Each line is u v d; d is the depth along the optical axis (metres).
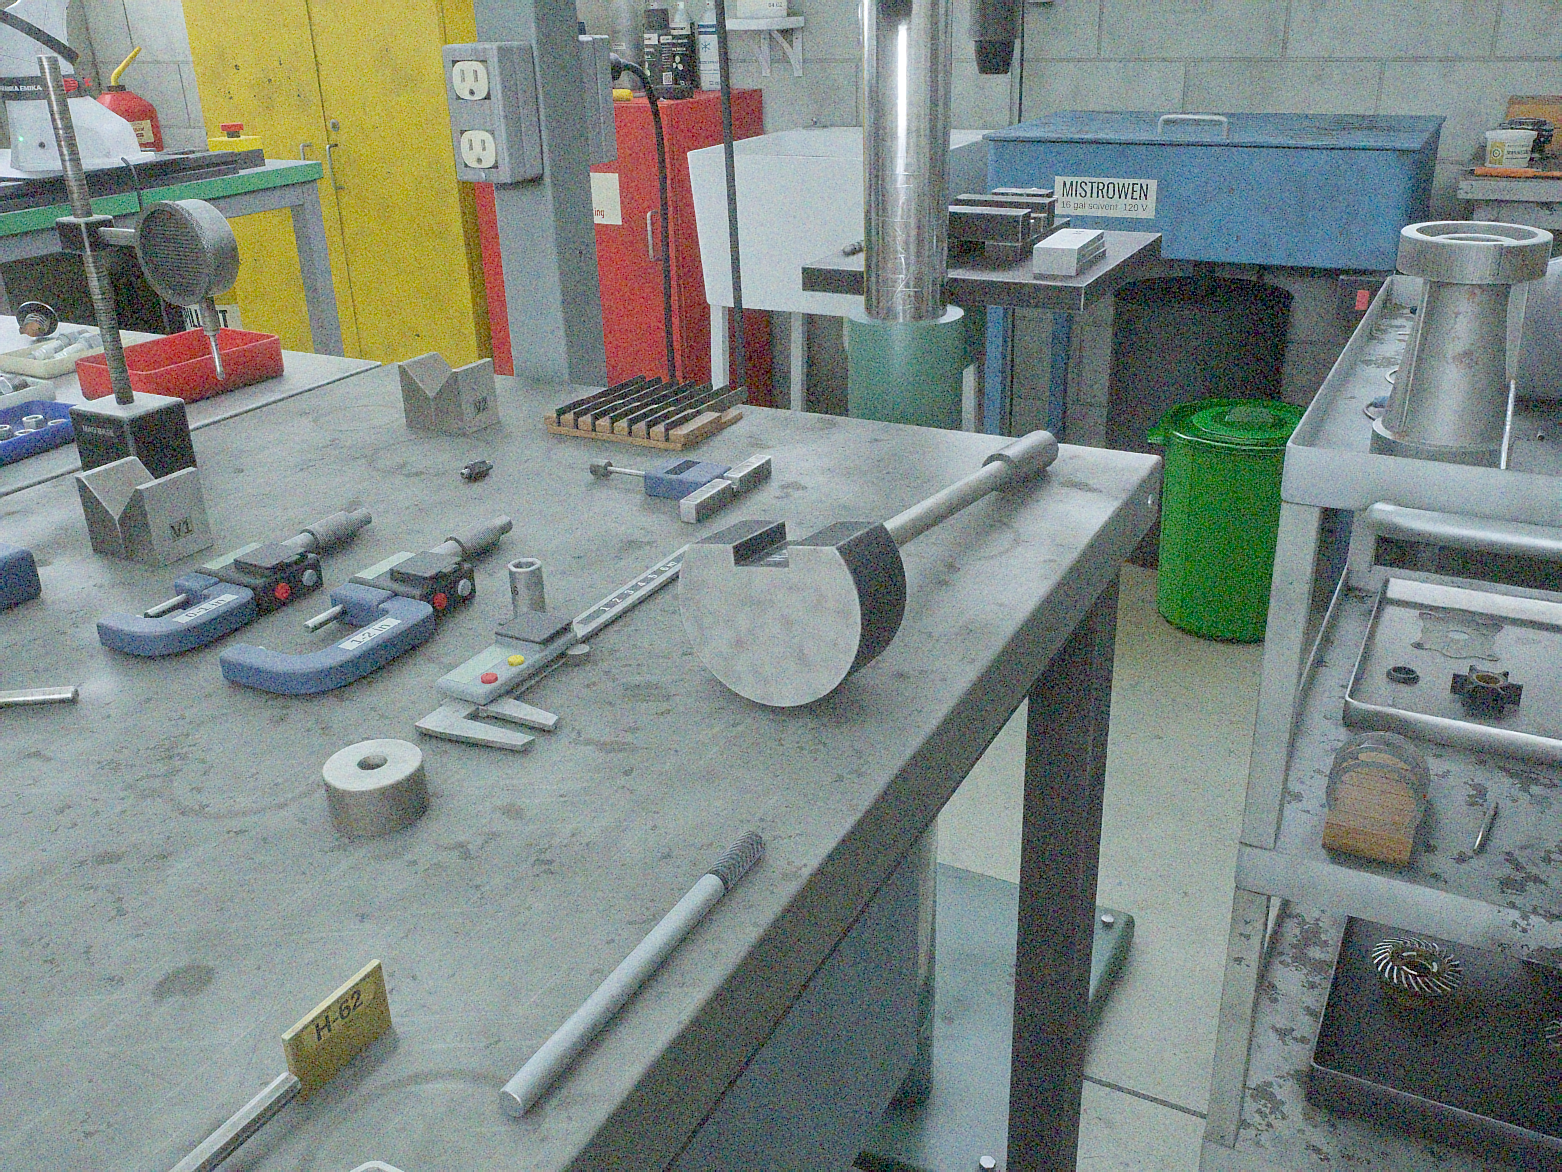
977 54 1.309
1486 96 2.842
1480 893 1.143
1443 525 0.915
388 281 3.799
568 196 1.146
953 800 2.207
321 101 3.672
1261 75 3.024
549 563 0.812
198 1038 0.451
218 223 0.827
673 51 3.541
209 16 3.749
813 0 3.434
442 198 3.606
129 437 0.931
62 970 0.484
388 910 0.510
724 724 0.630
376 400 1.146
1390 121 2.756
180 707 0.661
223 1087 0.430
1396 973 1.484
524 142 1.091
